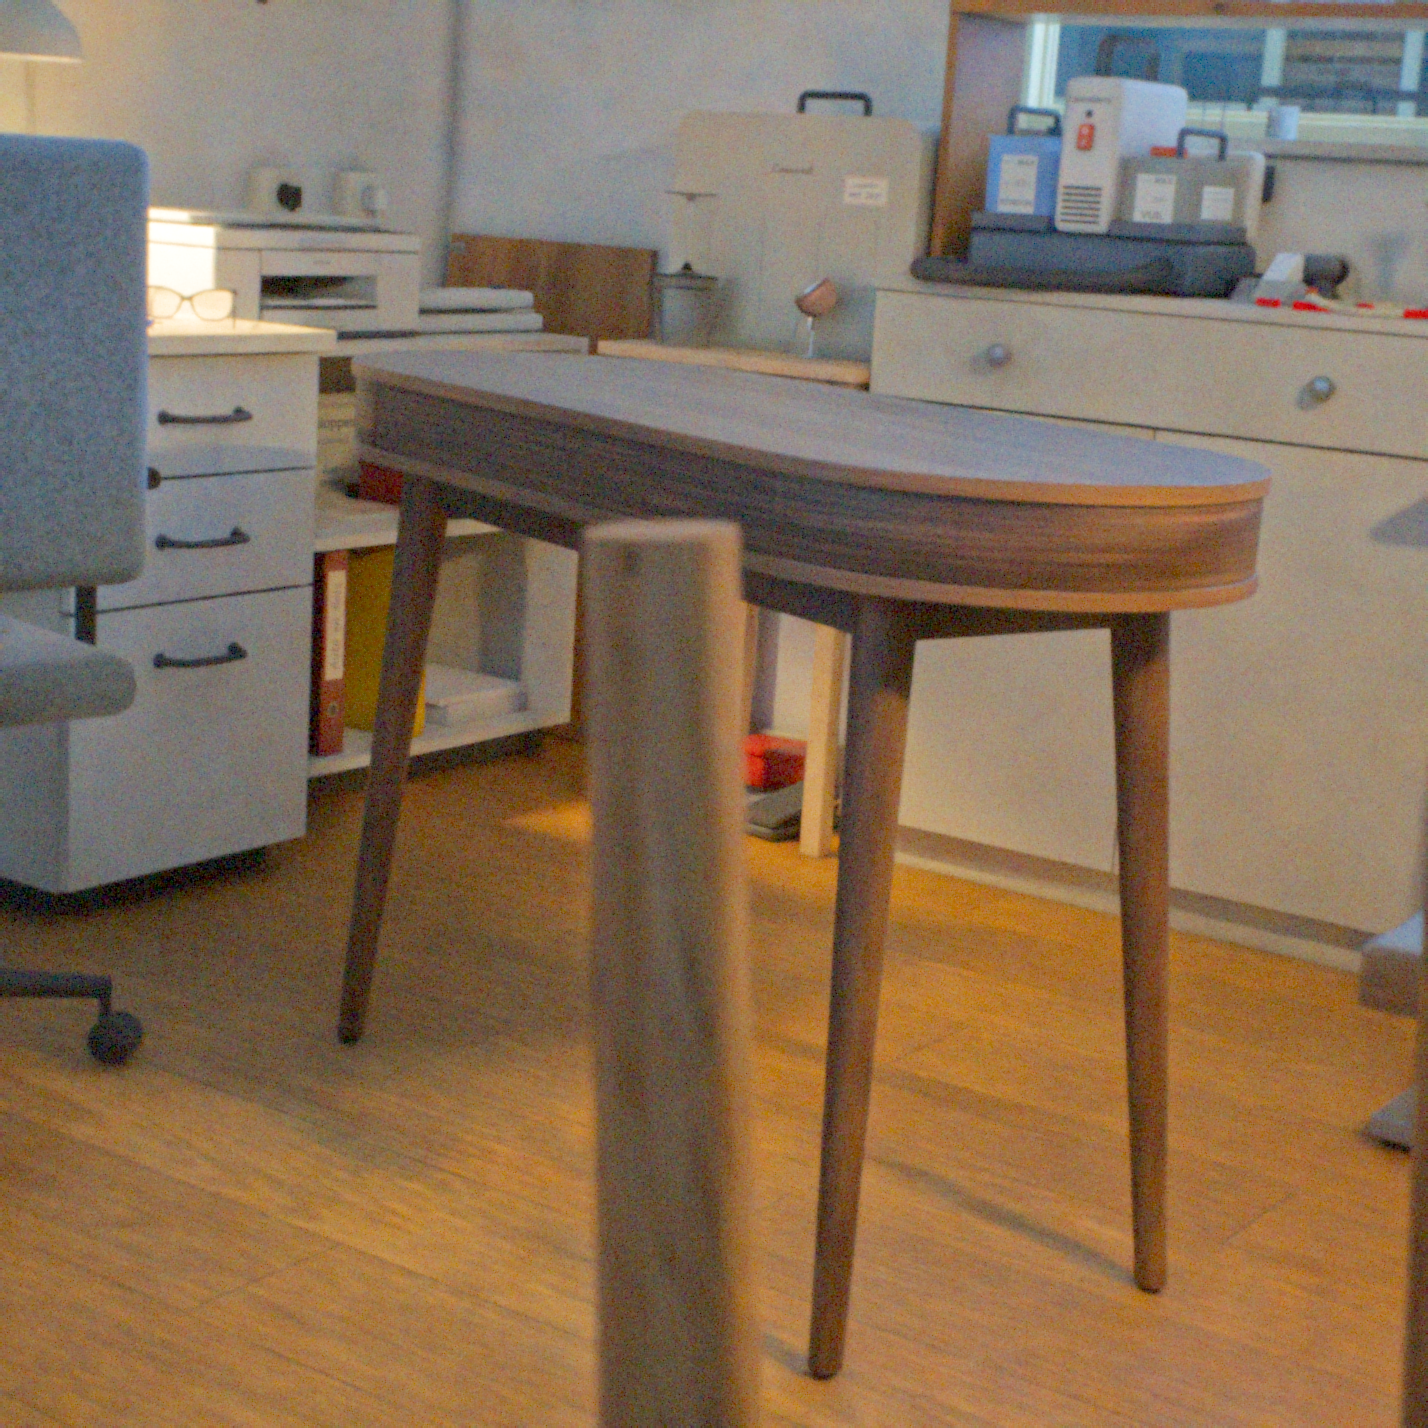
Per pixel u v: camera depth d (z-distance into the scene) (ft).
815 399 8.244
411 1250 7.523
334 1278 7.304
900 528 6.352
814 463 6.448
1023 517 6.282
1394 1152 8.816
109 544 7.868
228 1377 6.678
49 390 7.629
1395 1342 7.324
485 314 13.504
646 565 1.199
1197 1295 7.554
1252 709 10.842
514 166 14.469
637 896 1.227
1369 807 10.593
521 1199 7.944
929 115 12.854
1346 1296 7.614
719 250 12.570
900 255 11.969
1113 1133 8.826
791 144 12.240
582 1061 9.208
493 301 13.570
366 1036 9.329
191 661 10.526
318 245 12.054
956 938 11.021
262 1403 6.551
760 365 11.926
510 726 13.682
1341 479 10.470
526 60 14.315
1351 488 10.450
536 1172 8.165
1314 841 10.758
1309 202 11.750
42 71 12.280
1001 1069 9.402
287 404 10.905
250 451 10.774
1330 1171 8.603
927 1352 7.072
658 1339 1.260
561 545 8.012
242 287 11.747
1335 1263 7.849
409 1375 6.750
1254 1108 9.161
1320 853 10.749
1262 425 10.640
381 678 8.938
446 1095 8.789
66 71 12.396
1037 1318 7.330
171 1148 8.176
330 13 13.763
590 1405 6.648
